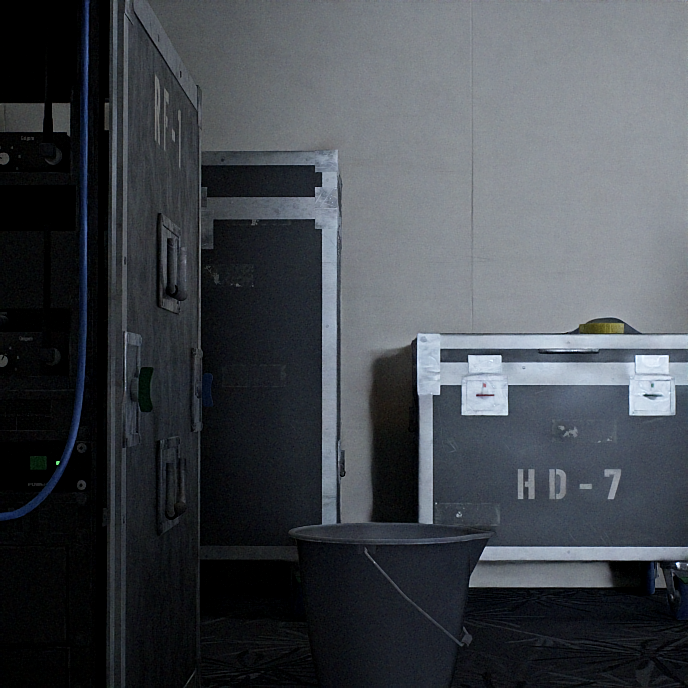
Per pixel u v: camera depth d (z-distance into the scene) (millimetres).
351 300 3930
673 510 3333
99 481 1351
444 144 3937
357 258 3933
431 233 3931
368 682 2370
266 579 3902
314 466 3355
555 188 3928
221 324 3368
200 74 3954
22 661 1329
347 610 2366
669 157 3925
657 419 3339
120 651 1302
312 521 3352
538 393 3346
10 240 3382
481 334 3351
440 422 3348
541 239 3925
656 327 3913
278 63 3951
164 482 1573
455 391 3349
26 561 1331
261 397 3362
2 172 1343
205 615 3427
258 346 3365
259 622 3325
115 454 1306
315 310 3365
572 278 3921
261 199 3373
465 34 3944
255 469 3358
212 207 3374
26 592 1330
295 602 3393
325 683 2423
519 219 3928
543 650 2966
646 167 3925
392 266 3930
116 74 1315
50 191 1384
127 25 1336
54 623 1329
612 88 3933
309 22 3952
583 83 3934
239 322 3367
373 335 3926
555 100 3935
